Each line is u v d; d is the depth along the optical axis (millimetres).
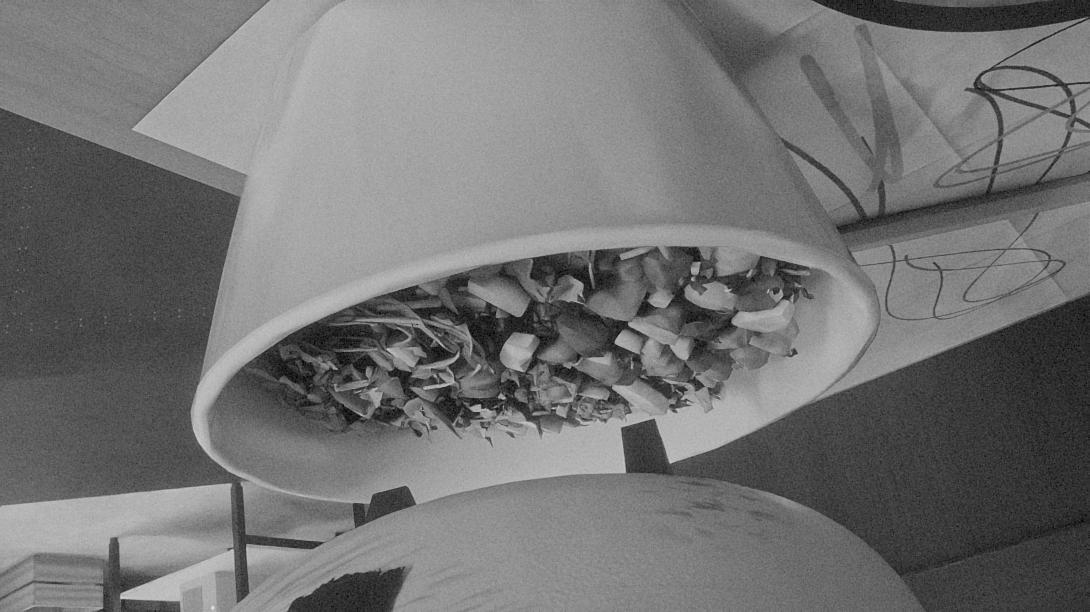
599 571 66
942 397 534
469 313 145
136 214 879
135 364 840
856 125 208
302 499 3512
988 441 512
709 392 183
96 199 880
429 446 200
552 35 129
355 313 141
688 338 151
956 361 533
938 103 205
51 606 3643
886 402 553
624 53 130
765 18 171
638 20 138
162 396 911
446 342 140
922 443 535
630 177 114
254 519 3662
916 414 541
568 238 108
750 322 148
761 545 70
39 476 1059
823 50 182
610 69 127
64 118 163
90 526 3419
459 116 120
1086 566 457
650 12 141
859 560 74
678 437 199
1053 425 493
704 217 113
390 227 113
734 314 150
